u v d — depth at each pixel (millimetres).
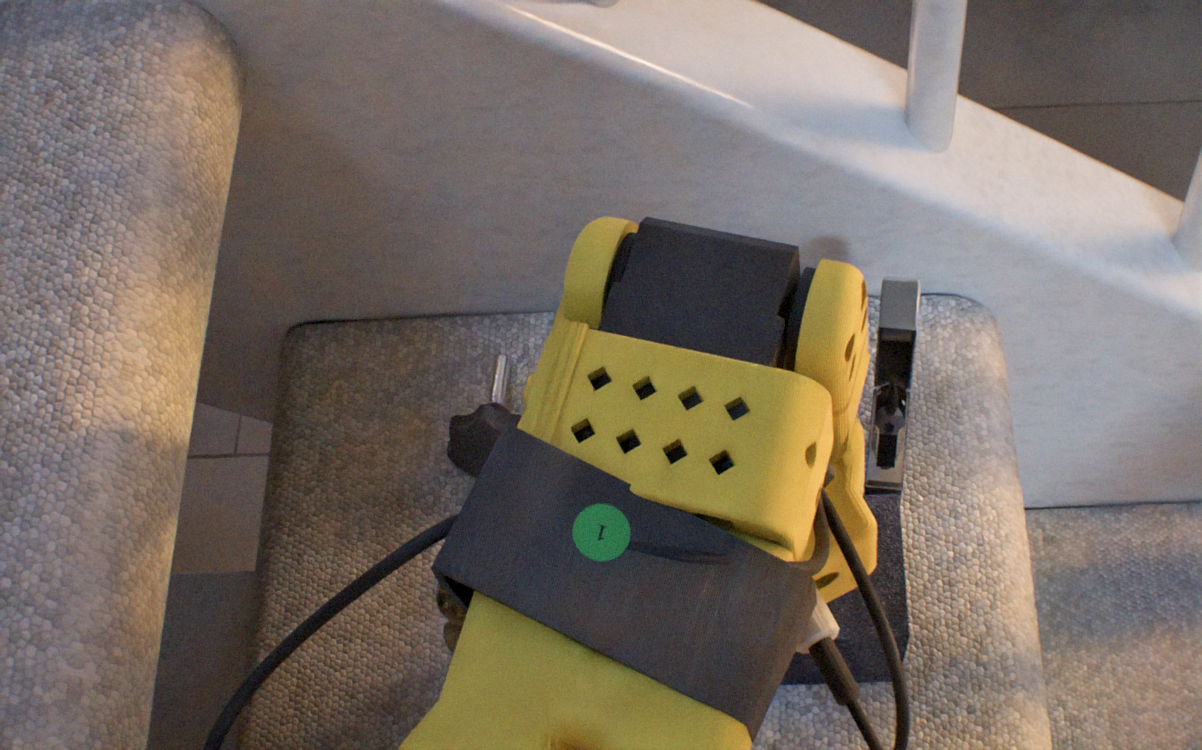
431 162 567
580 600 277
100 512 409
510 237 604
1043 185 620
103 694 392
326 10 503
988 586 567
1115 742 721
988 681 549
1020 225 602
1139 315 643
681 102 540
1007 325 650
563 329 295
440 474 610
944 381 608
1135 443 731
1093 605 754
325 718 566
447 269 622
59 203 450
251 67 525
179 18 490
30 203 452
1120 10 1420
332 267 621
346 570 594
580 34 521
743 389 287
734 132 552
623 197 583
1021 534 590
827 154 564
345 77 530
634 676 279
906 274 621
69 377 422
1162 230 652
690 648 276
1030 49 1406
